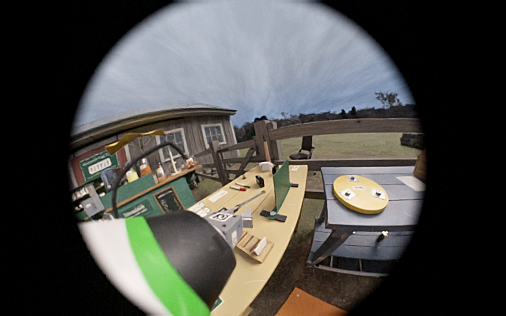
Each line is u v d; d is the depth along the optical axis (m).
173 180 1.000
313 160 0.621
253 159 1.141
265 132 0.837
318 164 0.598
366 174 0.210
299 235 0.652
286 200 0.326
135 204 0.475
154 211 0.687
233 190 0.526
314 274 0.212
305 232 0.653
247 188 0.514
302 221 0.814
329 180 0.350
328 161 0.528
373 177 0.160
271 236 0.191
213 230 0.058
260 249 0.132
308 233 0.623
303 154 1.810
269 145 0.863
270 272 0.091
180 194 1.067
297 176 0.486
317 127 0.506
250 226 0.135
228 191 0.526
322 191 0.629
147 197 0.644
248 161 1.188
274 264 0.108
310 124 0.535
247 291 0.055
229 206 0.380
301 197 0.309
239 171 1.371
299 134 0.629
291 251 0.511
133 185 0.492
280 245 0.154
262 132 0.857
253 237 0.179
